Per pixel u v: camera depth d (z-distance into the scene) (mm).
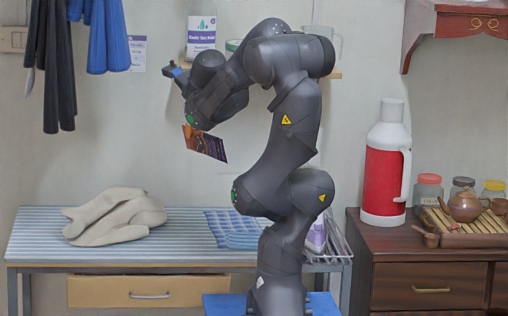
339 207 3448
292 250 2522
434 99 3416
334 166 3405
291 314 2500
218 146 2925
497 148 3512
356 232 3264
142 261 2882
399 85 3377
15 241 2903
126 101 3201
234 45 3089
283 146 2415
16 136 3156
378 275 3080
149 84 3202
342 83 3334
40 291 3306
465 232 3164
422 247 3129
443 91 3415
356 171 3426
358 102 3363
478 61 3413
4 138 3150
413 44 3211
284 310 2501
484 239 3155
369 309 3125
